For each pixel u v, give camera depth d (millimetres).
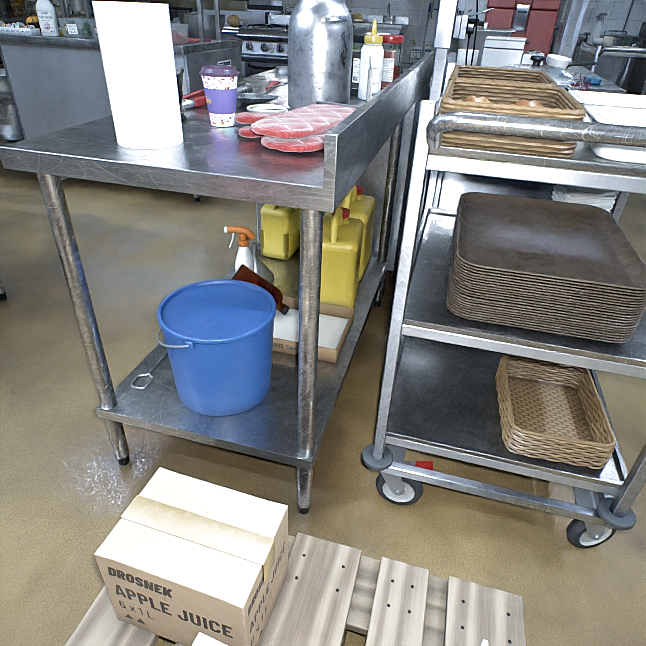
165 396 1309
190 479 925
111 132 1012
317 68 1203
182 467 1386
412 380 1342
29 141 927
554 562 1188
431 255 1273
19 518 1233
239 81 1717
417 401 1271
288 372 1414
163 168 821
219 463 1402
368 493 1335
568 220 1189
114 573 811
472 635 908
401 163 1885
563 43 4364
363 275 1939
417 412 1237
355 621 942
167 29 850
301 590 966
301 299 923
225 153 908
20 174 3535
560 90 959
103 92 2921
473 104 776
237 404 1244
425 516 1282
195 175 811
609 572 1171
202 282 1325
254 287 1319
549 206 1254
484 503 1322
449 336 983
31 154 878
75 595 1080
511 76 1274
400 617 930
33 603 1063
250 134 989
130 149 906
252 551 808
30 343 1846
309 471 1179
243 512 870
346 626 943
